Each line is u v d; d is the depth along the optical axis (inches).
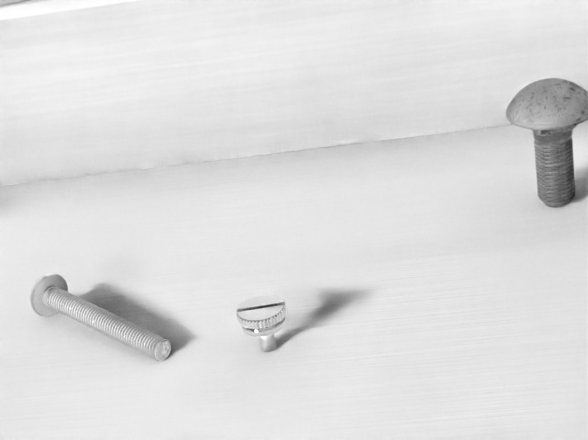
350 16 18.51
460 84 18.90
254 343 14.33
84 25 18.97
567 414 12.05
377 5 18.39
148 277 16.37
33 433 13.38
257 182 18.69
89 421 13.41
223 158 19.91
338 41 18.73
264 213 17.61
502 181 17.22
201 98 19.41
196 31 18.85
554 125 15.13
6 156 20.24
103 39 19.05
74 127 19.86
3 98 19.72
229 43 18.90
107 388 13.97
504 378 12.80
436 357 13.39
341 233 16.59
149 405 13.49
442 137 19.06
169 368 14.14
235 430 12.77
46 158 20.20
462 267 15.14
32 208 19.28
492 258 15.22
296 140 19.63
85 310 15.09
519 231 15.75
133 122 19.73
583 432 11.75
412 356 13.49
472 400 12.54
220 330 14.74
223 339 14.53
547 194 16.08
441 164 18.12
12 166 20.33
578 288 14.21
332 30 18.65
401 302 14.61
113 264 16.92
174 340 14.71
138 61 19.19
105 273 16.70
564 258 14.91
